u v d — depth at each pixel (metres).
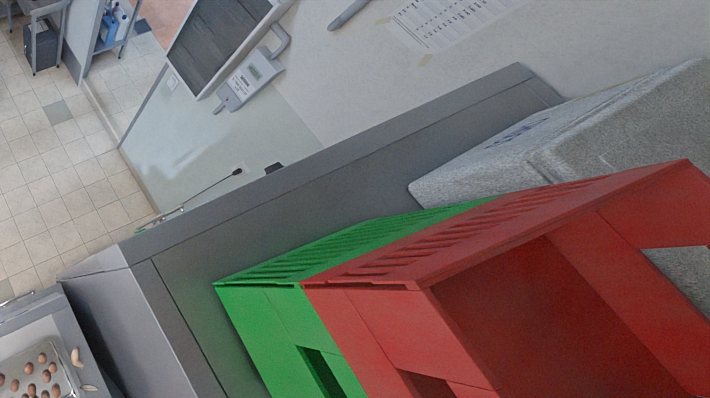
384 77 0.895
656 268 0.289
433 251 0.265
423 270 0.232
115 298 0.663
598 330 0.309
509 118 0.603
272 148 1.328
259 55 1.168
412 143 0.579
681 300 0.280
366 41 0.901
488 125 0.596
